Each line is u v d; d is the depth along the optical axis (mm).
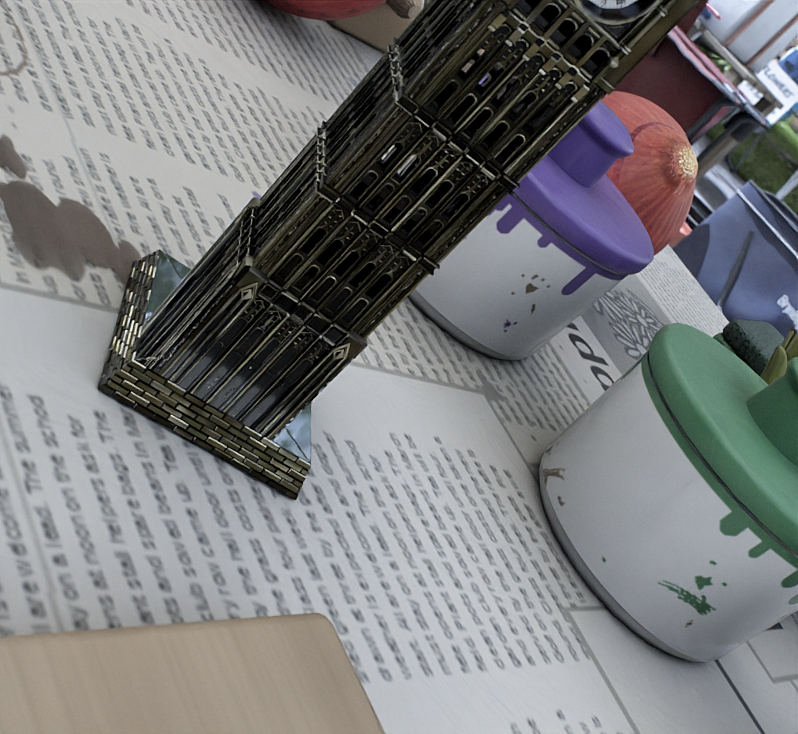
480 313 326
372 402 273
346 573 218
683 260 2839
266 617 170
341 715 165
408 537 242
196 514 199
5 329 198
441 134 189
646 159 400
